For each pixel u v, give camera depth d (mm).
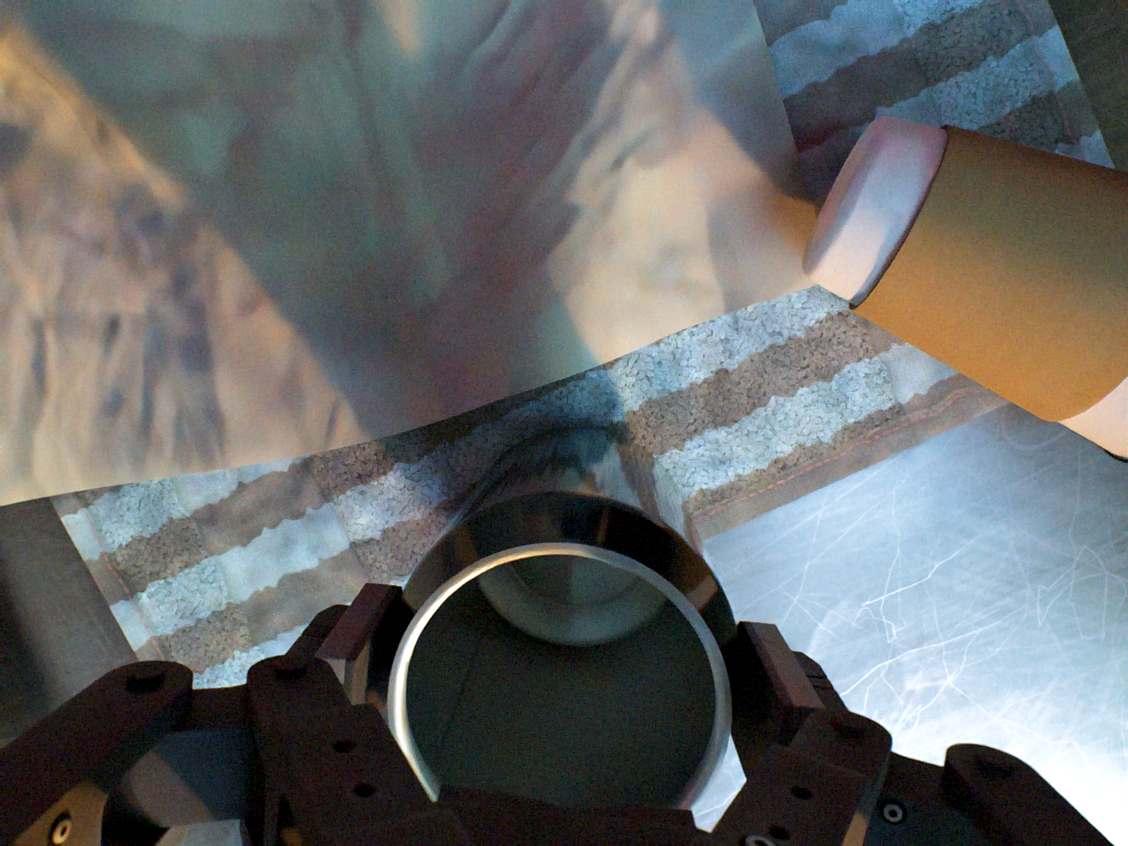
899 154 198
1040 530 256
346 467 259
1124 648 259
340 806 87
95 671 274
